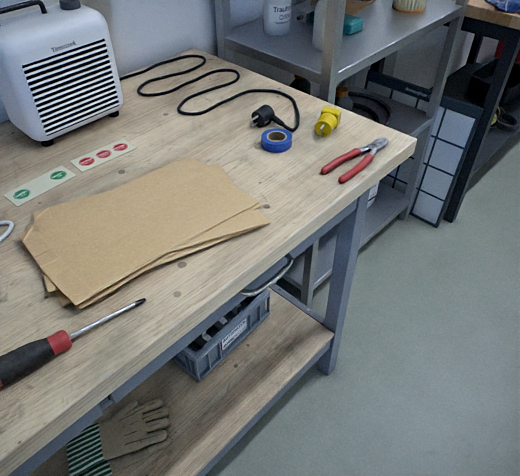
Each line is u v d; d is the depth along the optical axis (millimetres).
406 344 1677
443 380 1576
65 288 673
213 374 1321
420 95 1894
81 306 659
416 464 1382
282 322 1448
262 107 1010
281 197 849
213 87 1144
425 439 1435
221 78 1194
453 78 2651
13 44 824
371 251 2010
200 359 1238
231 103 1100
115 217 790
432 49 2498
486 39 3013
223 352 1349
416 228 2113
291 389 1554
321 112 999
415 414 1491
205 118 1051
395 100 1980
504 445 1421
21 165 924
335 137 992
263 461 1390
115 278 682
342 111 1070
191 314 668
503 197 2268
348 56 1238
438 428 1459
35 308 671
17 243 767
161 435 1172
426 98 1882
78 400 574
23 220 807
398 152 952
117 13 1124
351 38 1326
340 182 872
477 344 1676
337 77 1178
